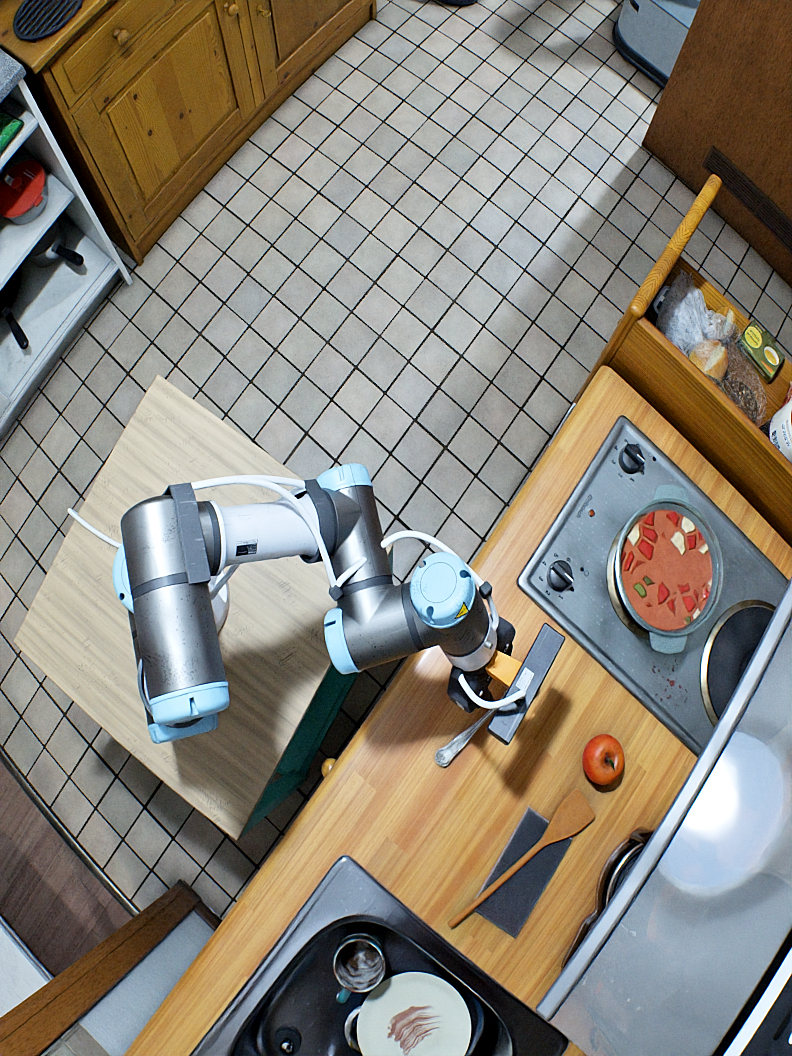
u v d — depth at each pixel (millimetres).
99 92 1452
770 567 1034
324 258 2057
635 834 867
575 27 2266
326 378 1989
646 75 2219
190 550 627
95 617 1016
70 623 1014
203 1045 892
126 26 1376
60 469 1929
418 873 953
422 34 2234
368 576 737
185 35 1573
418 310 2032
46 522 1900
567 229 2095
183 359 1993
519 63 2219
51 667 1001
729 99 1744
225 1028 900
